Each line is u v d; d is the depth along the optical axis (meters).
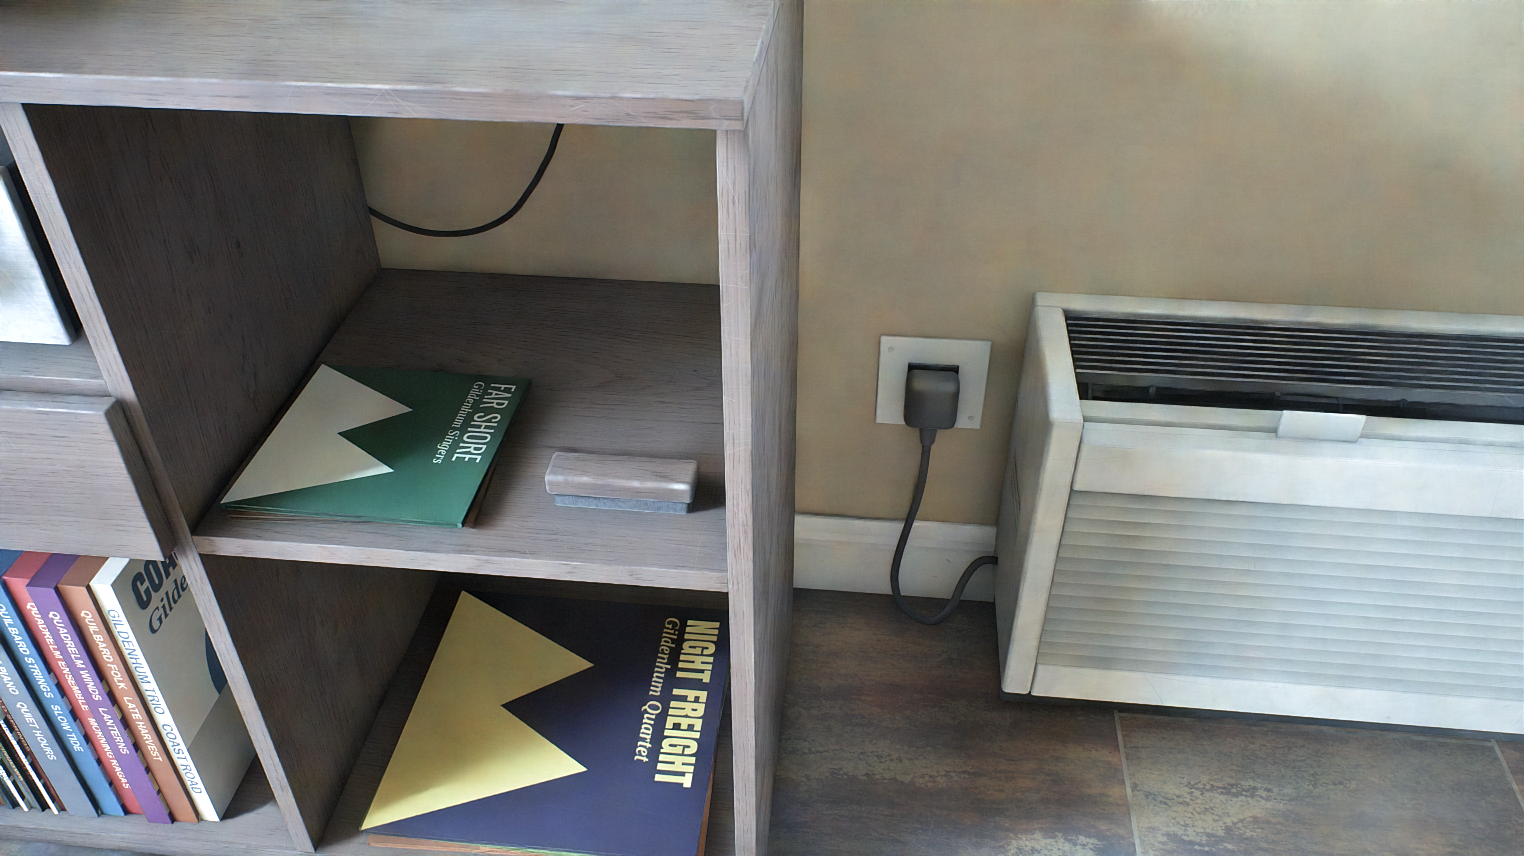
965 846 1.191
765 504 0.903
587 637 1.303
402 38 0.677
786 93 0.866
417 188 1.217
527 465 0.934
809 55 1.091
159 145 0.805
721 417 0.982
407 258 1.269
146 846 1.136
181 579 1.050
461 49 0.662
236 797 1.162
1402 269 1.155
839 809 1.226
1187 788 1.243
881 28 1.069
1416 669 1.182
